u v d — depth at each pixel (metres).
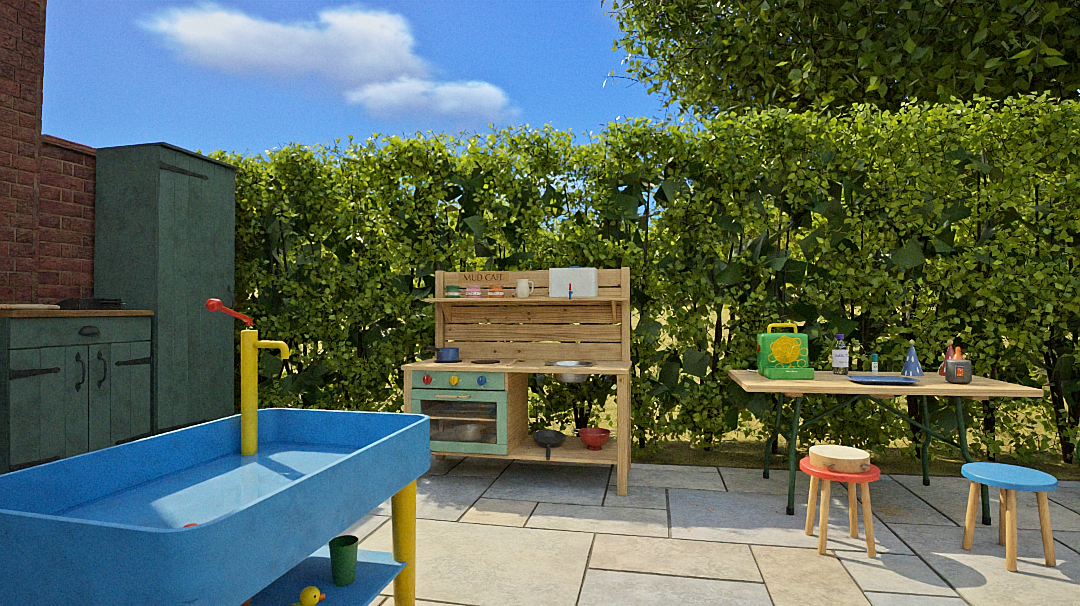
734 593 1.577
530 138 3.222
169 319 2.957
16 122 2.615
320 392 3.754
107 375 2.603
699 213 3.026
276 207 3.912
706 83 8.874
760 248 3.210
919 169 2.746
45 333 2.325
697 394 2.994
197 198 3.149
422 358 3.657
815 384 2.185
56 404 2.367
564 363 2.785
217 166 3.299
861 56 6.626
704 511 2.226
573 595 1.576
